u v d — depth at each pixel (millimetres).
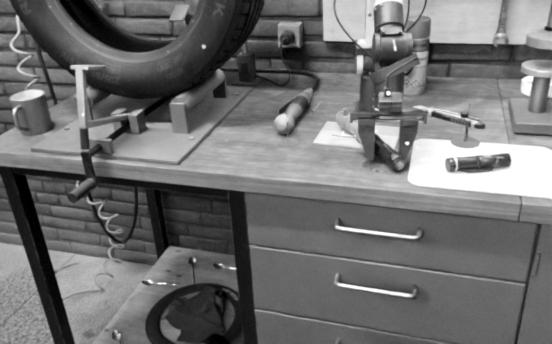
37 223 1417
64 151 1215
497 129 1216
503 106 1337
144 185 1216
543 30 1146
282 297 1226
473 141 1150
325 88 1532
